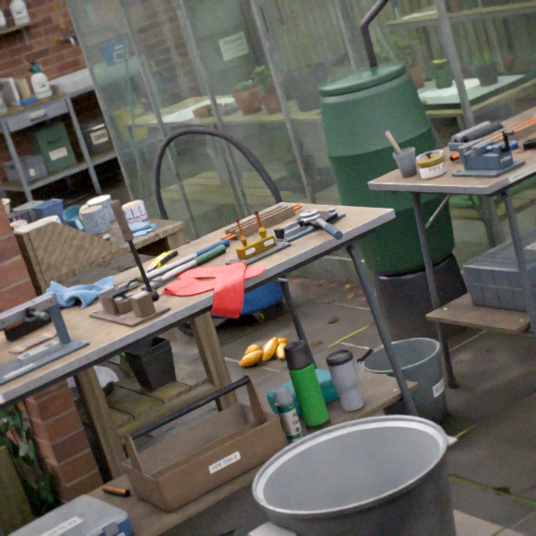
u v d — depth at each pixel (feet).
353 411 13.411
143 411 15.211
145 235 14.995
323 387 13.743
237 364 18.843
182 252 13.757
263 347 18.889
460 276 17.672
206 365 15.494
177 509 12.409
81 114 35.978
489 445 14.138
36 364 11.371
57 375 11.240
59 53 35.532
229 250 13.283
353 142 16.752
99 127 34.285
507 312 14.831
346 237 12.716
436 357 14.807
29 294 13.974
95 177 34.175
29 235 14.129
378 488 7.161
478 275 15.076
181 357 19.850
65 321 12.513
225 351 19.534
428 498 6.400
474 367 16.274
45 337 12.108
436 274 17.316
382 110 16.607
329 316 19.690
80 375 14.592
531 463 13.488
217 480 12.590
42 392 14.135
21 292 13.924
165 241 15.101
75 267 14.435
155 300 11.847
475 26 30.828
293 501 7.008
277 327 19.897
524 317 14.538
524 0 25.517
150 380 15.674
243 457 12.704
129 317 11.912
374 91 16.574
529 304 14.264
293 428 13.079
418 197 15.301
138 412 15.179
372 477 7.155
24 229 15.951
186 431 13.234
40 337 12.152
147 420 15.080
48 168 33.914
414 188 14.569
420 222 15.373
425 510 6.393
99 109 36.257
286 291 14.462
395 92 16.651
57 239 14.300
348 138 16.777
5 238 13.788
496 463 13.702
